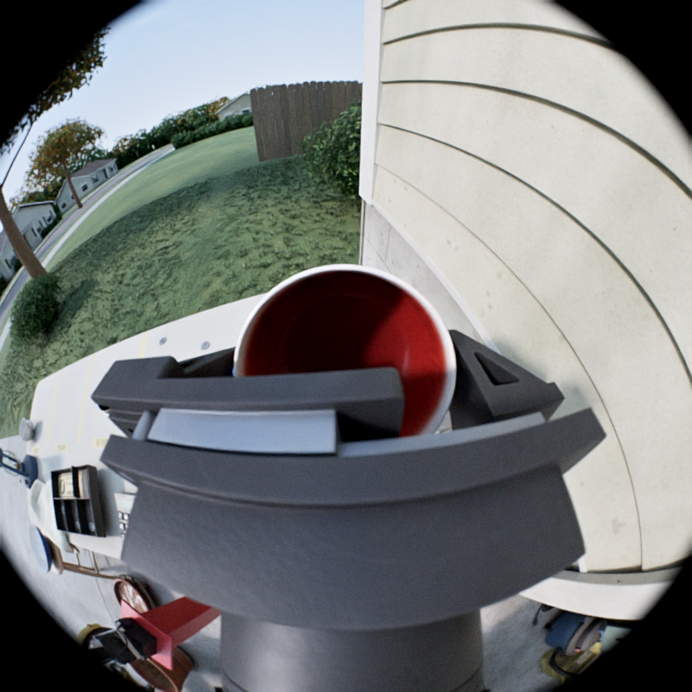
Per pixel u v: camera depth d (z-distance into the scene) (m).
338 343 0.126
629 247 0.098
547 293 0.219
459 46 0.123
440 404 0.087
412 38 0.169
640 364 0.111
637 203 0.071
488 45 0.089
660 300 0.077
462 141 0.243
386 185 0.518
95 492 0.252
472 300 0.365
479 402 0.069
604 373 0.156
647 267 0.084
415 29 0.141
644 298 0.098
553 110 0.099
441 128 0.265
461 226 0.340
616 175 0.079
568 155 0.118
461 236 0.348
